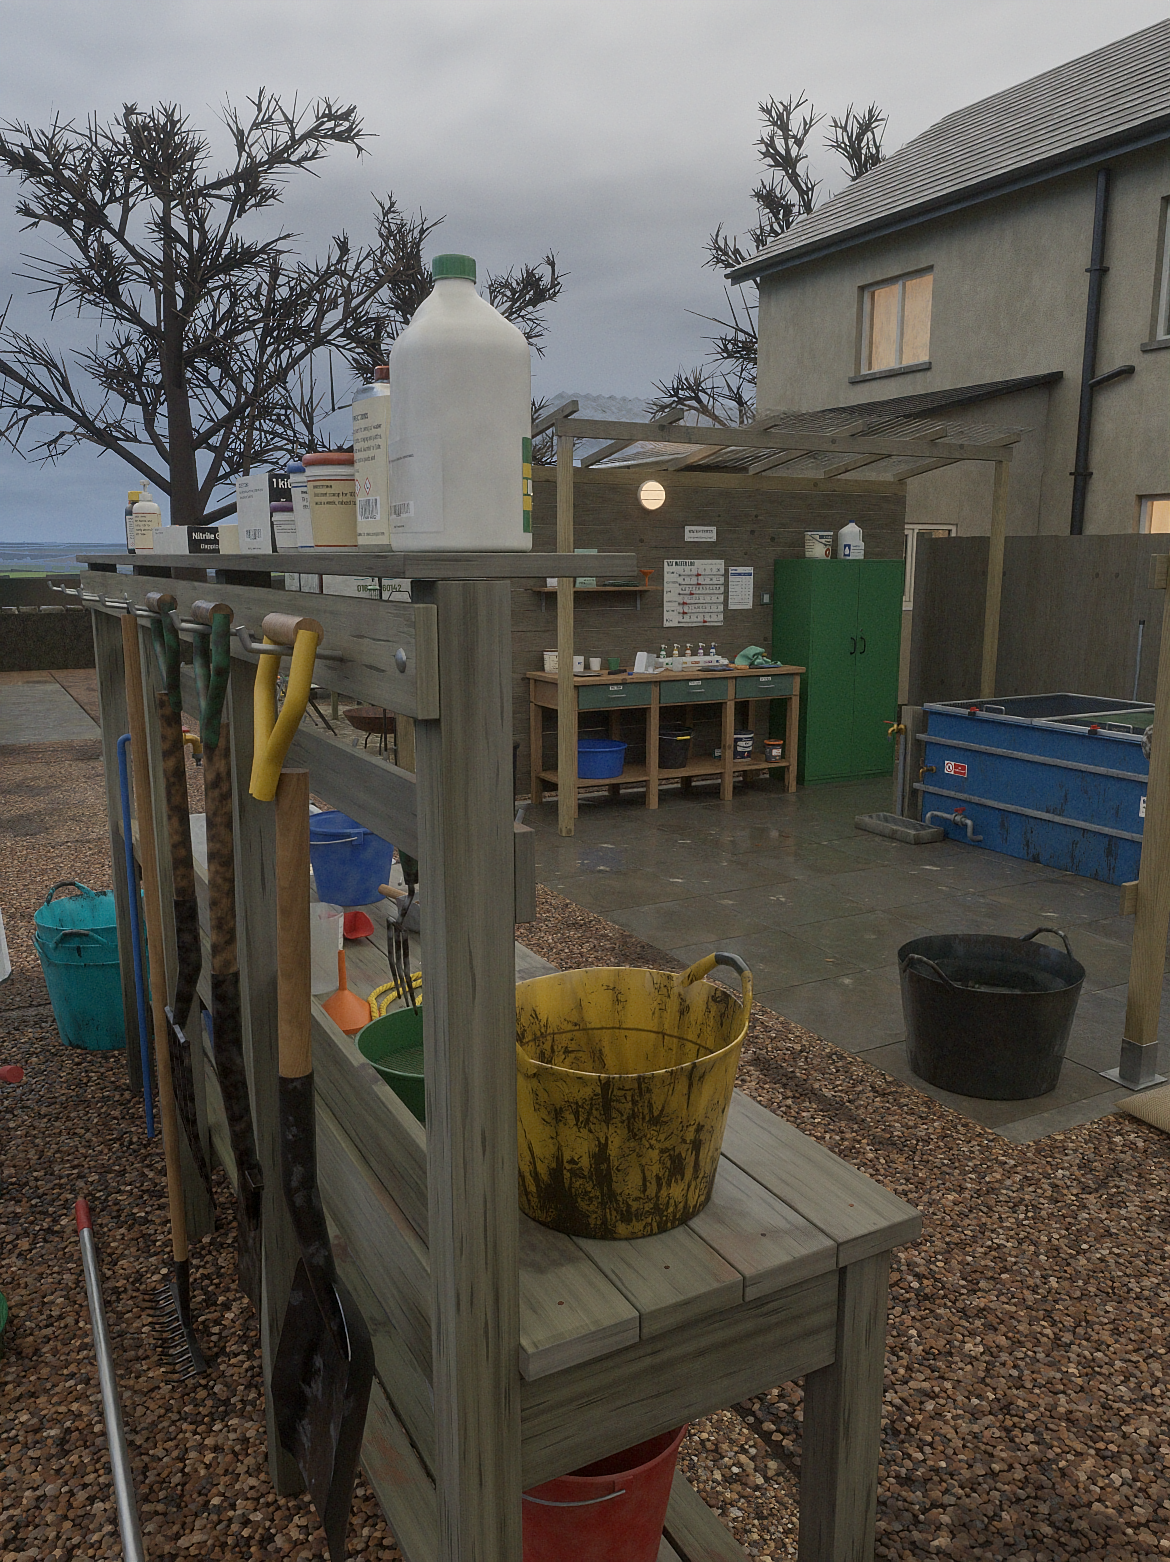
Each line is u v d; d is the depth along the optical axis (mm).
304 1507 2052
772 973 4688
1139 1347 2474
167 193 28362
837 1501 1466
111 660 3409
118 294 28410
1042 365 11360
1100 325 10764
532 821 7368
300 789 1190
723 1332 1339
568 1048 1594
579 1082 1290
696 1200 1397
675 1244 1356
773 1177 1502
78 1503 2059
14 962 4801
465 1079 1106
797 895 5772
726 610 8464
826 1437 1470
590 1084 1287
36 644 16981
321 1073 1707
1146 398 10426
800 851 6635
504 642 1049
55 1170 3179
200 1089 2807
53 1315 2573
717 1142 1403
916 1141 3352
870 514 8957
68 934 3804
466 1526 1195
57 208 27653
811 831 7114
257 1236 1680
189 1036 2773
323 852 2627
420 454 1108
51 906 4088
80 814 7567
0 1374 2384
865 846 6750
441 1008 1099
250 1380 2375
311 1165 1265
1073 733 6097
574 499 7733
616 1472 1748
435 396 1088
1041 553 8297
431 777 1066
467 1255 1140
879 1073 3794
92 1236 2822
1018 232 11464
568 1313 1232
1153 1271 2735
